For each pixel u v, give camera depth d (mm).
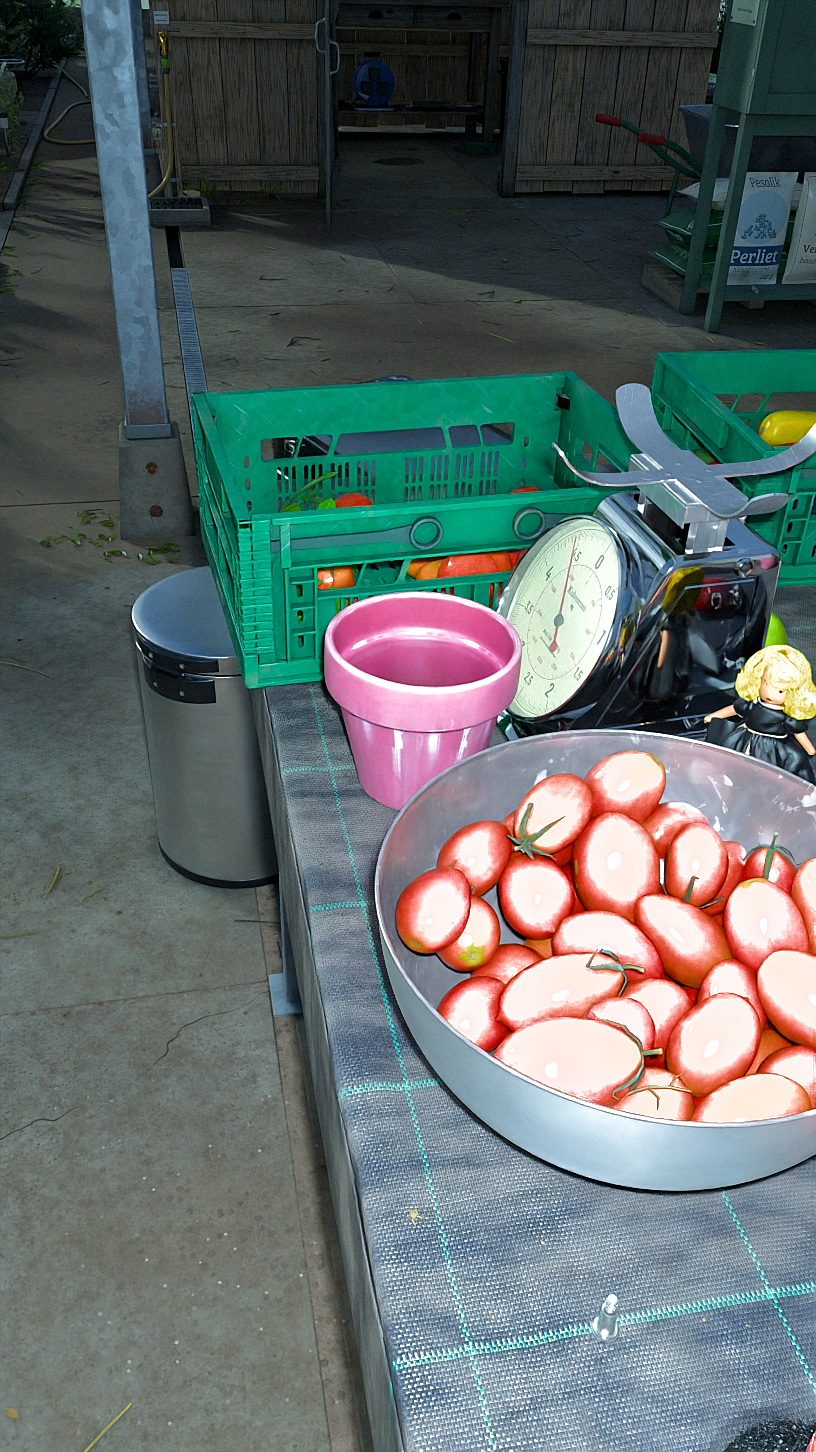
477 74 8475
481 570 1045
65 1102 1574
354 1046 685
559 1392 532
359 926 772
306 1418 1254
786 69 4137
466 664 900
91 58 2404
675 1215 607
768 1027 671
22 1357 1297
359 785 897
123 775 2167
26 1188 1467
